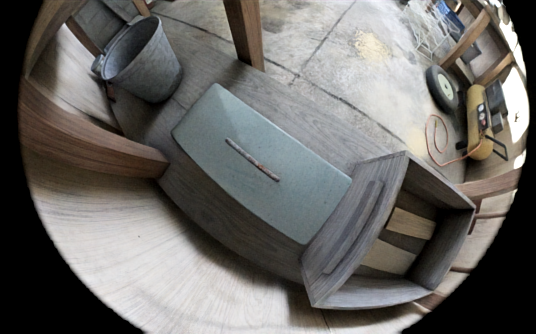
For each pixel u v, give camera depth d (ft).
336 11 2.959
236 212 1.140
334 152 1.319
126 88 1.052
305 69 2.313
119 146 0.720
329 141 1.357
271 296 0.620
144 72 1.037
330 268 0.539
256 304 0.480
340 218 0.920
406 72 2.347
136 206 0.753
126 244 0.380
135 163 0.851
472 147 1.185
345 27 2.734
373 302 0.301
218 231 1.066
